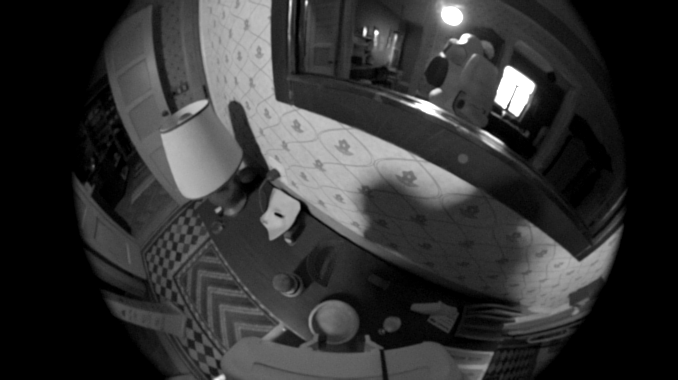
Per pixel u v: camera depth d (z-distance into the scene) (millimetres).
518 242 139
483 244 188
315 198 419
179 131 189
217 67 342
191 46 578
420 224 250
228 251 355
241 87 318
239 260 347
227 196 385
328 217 452
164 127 194
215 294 666
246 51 228
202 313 492
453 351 173
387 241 347
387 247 366
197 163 242
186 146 211
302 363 57
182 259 736
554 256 84
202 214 414
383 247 378
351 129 217
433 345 72
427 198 211
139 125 431
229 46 246
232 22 190
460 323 238
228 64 294
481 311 218
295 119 271
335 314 286
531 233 118
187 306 459
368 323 277
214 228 380
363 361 66
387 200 262
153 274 437
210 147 265
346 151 248
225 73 330
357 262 406
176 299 440
